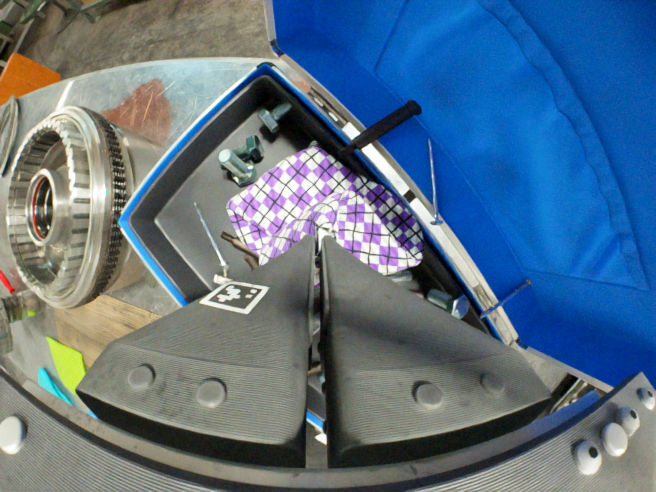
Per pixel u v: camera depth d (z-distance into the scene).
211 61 0.297
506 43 0.058
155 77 0.295
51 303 0.166
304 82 0.307
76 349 0.340
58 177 0.157
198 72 0.299
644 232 0.052
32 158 0.153
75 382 0.343
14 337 0.338
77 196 0.145
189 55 1.090
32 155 0.152
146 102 0.300
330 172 0.165
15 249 0.147
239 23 1.077
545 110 0.063
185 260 0.202
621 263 0.067
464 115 0.110
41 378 0.334
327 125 0.166
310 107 0.162
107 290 0.222
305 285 0.063
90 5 0.740
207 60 0.297
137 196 0.161
